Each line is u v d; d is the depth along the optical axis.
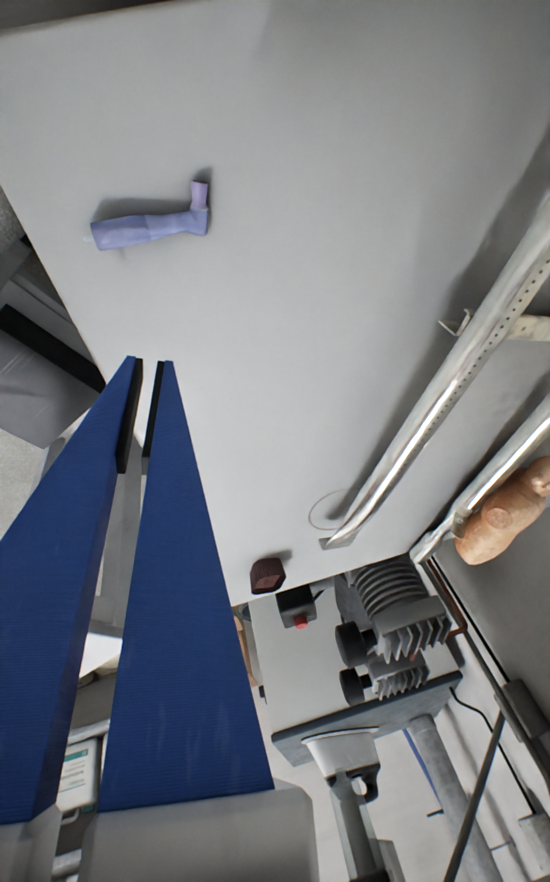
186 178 0.163
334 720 0.995
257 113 0.155
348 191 0.181
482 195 0.198
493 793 1.106
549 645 0.681
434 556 1.092
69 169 0.152
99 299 0.186
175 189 0.164
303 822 0.051
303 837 0.050
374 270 0.210
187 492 0.082
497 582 0.799
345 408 0.271
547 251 0.167
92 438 0.085
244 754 0.056
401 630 0.581
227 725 0.058
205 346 0.215
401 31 0.148
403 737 1.879
